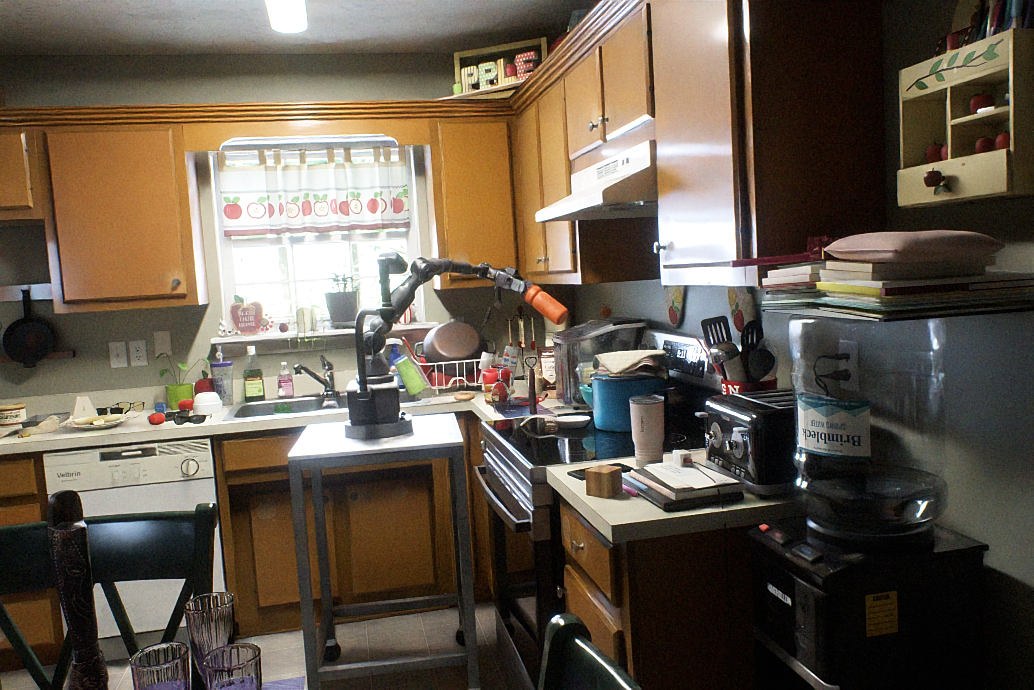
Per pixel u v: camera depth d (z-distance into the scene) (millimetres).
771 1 1696
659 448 2143
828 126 1743
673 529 1726
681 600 1766
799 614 1529
